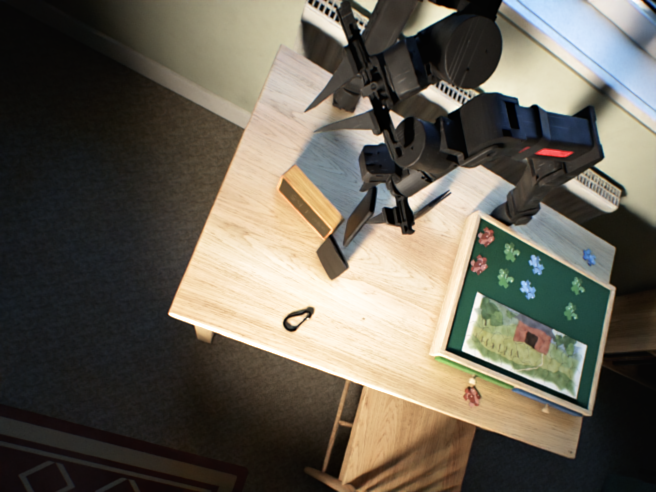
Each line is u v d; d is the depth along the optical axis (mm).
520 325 1036
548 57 995
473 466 1871
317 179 916
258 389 1552
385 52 403
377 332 940
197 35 1258
